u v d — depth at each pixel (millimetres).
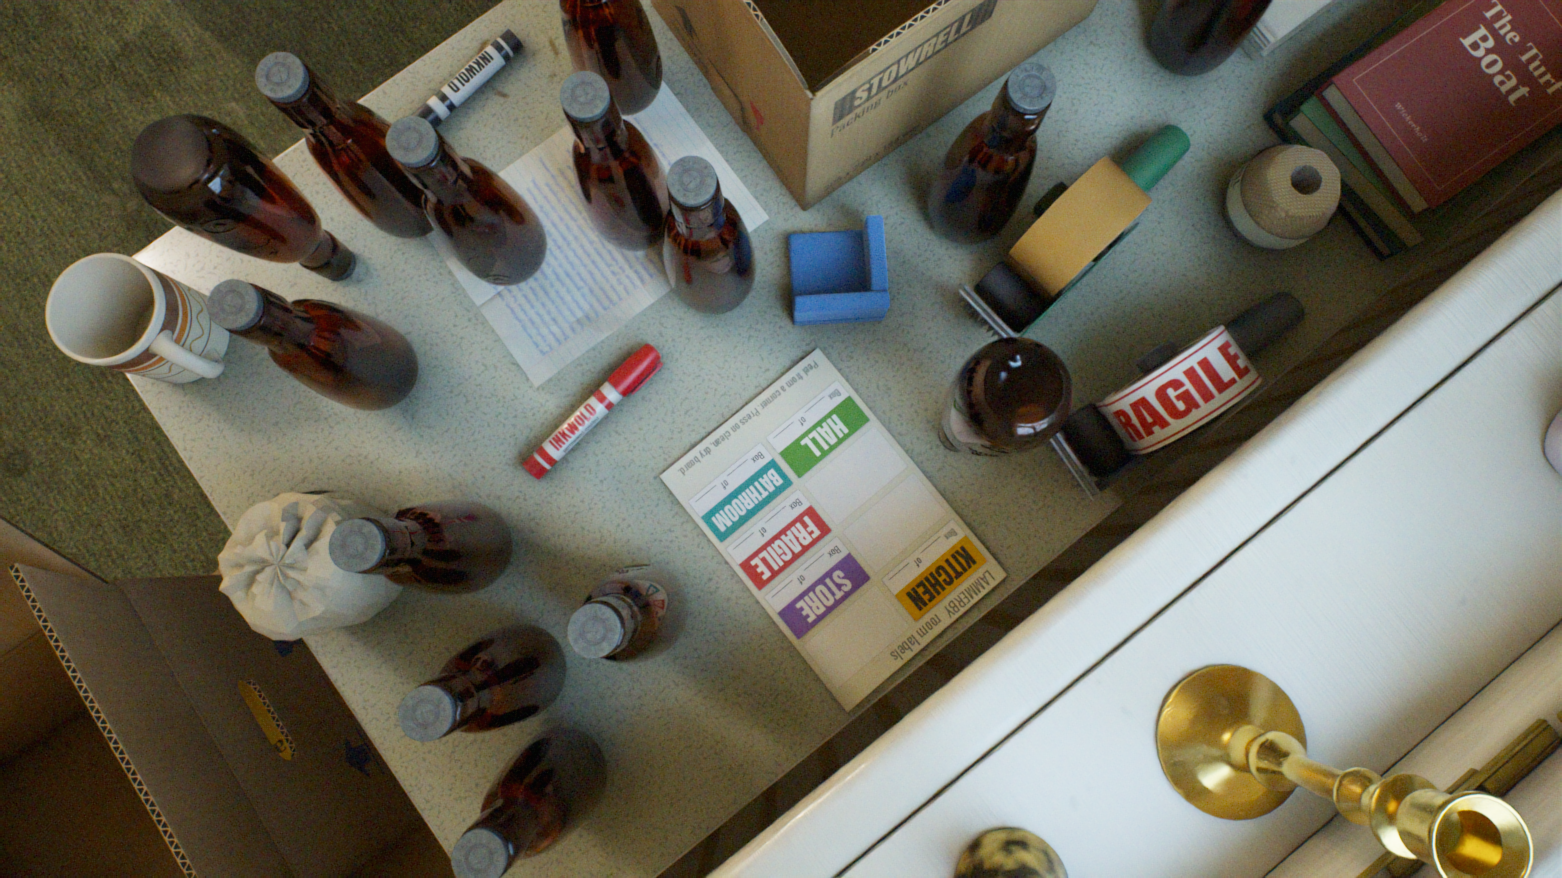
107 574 1472
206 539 1479
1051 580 812
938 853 513
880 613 714
